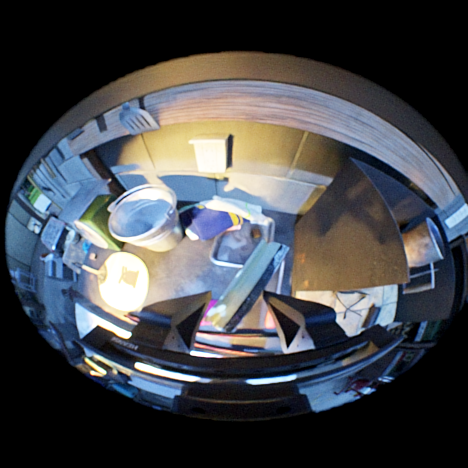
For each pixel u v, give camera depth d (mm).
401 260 88
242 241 445
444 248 140
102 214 286
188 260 406
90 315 246
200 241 440
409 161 114
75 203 223
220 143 247
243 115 146
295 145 251
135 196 327
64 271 711
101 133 126
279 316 92
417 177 136
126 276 355
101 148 226
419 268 251
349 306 309
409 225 309
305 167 313
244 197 487
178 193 499
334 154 246
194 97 100
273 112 133
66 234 584
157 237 305
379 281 111
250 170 359
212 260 382
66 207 215
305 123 143
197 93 91
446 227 242
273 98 101
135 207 354
